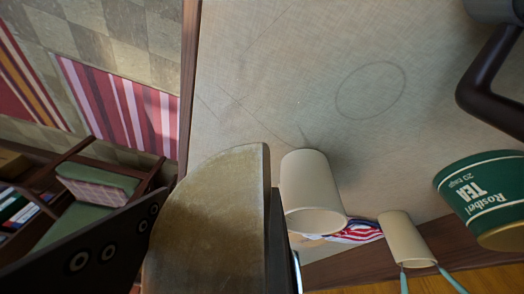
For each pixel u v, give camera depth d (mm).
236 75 180
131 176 1455
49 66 1147
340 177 281
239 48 161
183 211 88
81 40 1012
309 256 601
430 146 220
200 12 146
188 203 88
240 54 165
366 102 187
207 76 183
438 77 163
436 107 183
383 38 146
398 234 304
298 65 167
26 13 941
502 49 108
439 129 201
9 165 1664
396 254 295
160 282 83
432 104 181
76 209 1518
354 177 277
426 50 149
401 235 301
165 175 1942
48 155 1786
